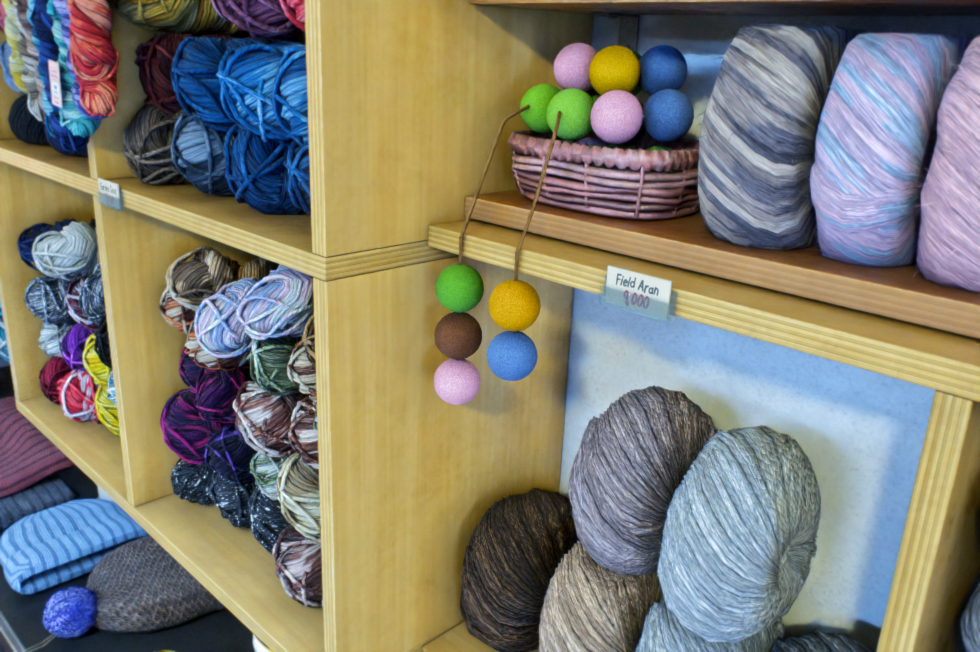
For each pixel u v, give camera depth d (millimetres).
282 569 840
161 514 1009
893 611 463
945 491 430
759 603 587
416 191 660
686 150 606
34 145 1145
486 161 707
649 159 591
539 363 830
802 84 501
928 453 432
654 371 792
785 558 614
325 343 636
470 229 666
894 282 477
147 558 1279
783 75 500
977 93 425
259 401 849
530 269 605
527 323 609
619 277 545
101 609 1189
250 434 850
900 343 436
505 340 618
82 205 1293
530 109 660
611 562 679
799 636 642
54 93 818
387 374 687
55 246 1144
